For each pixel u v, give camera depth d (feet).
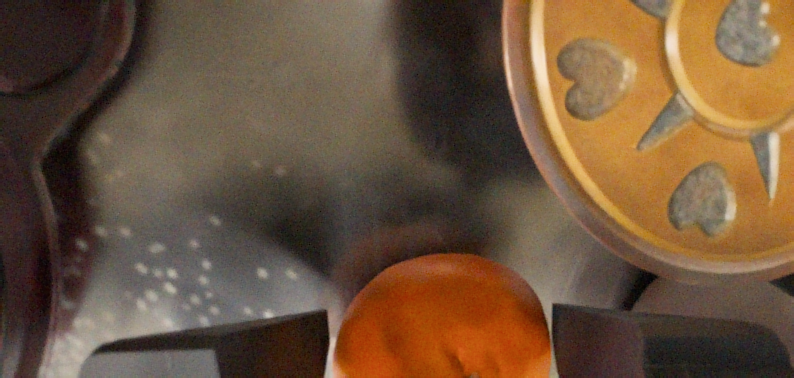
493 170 0.818
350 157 0.776
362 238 0.804
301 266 0.796
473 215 0.827
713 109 0.571
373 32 0.744
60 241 0.722
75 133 0.697
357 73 0.753
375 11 0.738
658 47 0.547
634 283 0.899
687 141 0.574
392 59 0.757
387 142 0.781
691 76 0.559
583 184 0.568
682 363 0.519
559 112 0.543
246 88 0.729
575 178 0.566
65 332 0.749
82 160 0.706
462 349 0.695
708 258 0.612
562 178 0.559
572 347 0.686
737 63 0.566
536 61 0.532
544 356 0.755
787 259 0.629
